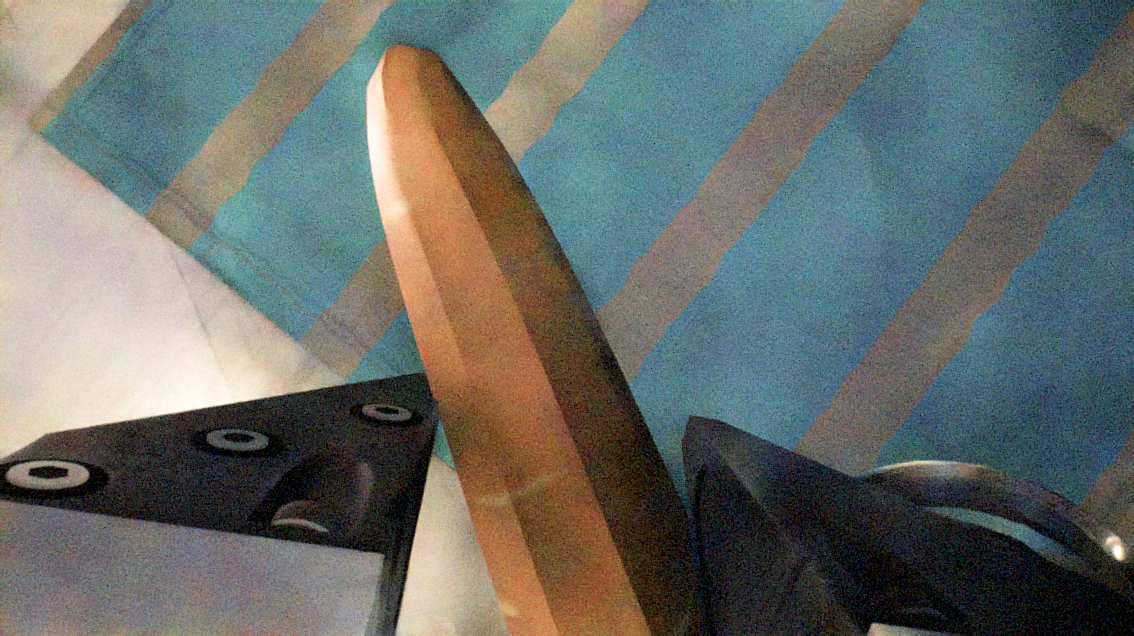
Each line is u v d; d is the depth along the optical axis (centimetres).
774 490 10.0
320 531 6.9
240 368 25.5
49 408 26.0
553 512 10.8
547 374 10.7
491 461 11.0
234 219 26.2
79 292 26.6
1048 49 24.3
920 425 22.9
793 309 23.8
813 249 24.0
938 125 24.3
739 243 24.3
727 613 10.2
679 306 24.2
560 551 10.8
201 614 5.6
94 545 5.9
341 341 25.2
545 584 10.9
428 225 10.8
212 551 6.1
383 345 25.0
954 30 24.8
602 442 11.0
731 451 11.4
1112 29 24.2
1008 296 23.2
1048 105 24.1
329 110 26.5
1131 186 23.4
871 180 24.2
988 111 24.2
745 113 25.0
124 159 27.0
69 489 6.8
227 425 9.0
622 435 11.2
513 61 26.1
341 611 5.8
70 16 28.4
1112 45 24.2
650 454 11.7
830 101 24.7
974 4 24.8
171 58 27.5
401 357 24.9
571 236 24.9
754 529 9.5
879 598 7.5
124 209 26.9
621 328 24.2
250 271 25.9
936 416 22.9
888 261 23.8
